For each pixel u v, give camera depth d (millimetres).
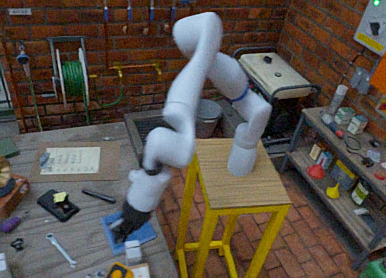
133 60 2593
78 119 2754
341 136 2107
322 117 2235
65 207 1158
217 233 2228
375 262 1989
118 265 941
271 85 2428
